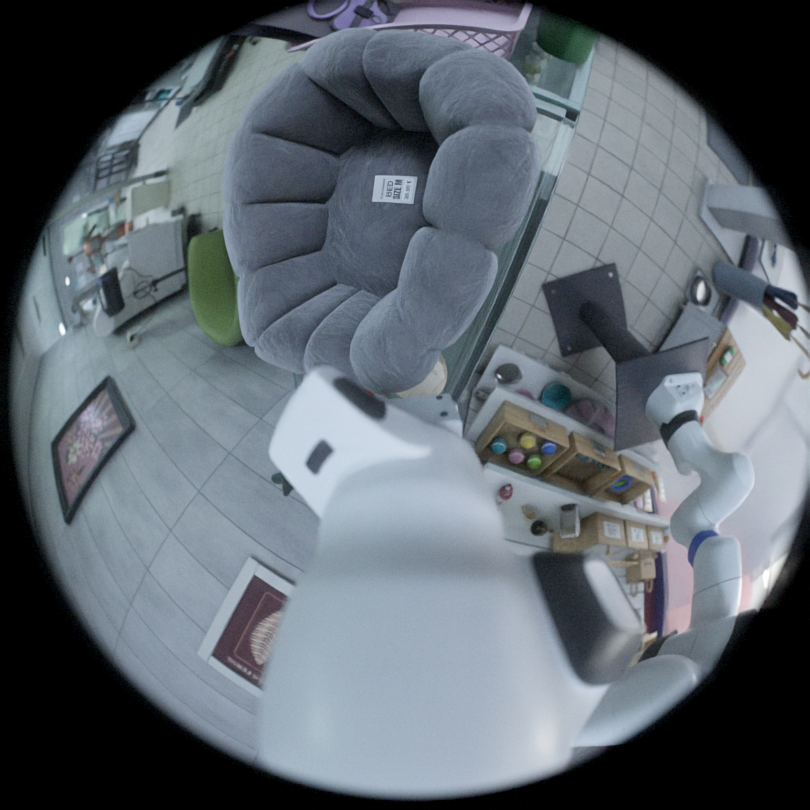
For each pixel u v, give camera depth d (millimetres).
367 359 250
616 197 561
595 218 689
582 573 52
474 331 770
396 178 219
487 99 66
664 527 510
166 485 487
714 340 425
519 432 851
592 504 538
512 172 108
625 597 57
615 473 733
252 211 177
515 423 755
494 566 53
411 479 81
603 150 421
